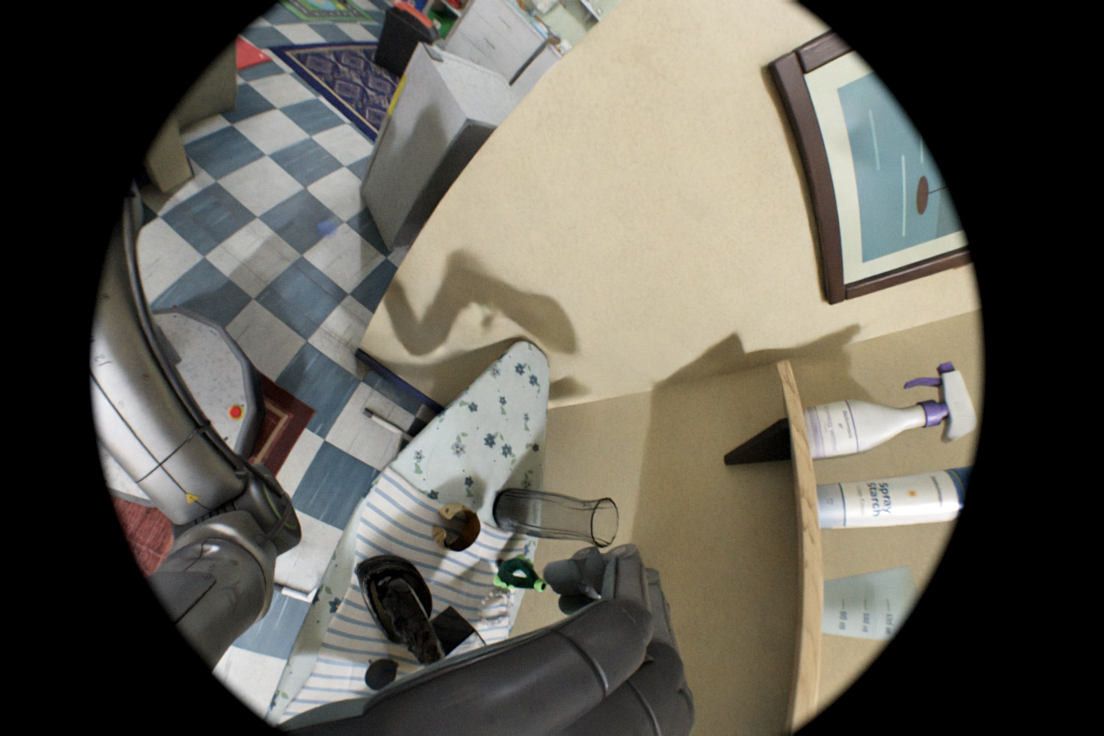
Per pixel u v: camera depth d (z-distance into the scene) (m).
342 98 1.150
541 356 0.603
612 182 0.304
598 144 0.270
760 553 0.283
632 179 0.292
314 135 1.022
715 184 0.259
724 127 0.206
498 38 1.762
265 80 0.801
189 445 0.123
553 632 0.055
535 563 0.542
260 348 0.793
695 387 0.544
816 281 0.288
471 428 0.445
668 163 0.261
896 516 0.145
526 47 1.802
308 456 0.847
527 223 0.392
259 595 0.109
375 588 0.234
